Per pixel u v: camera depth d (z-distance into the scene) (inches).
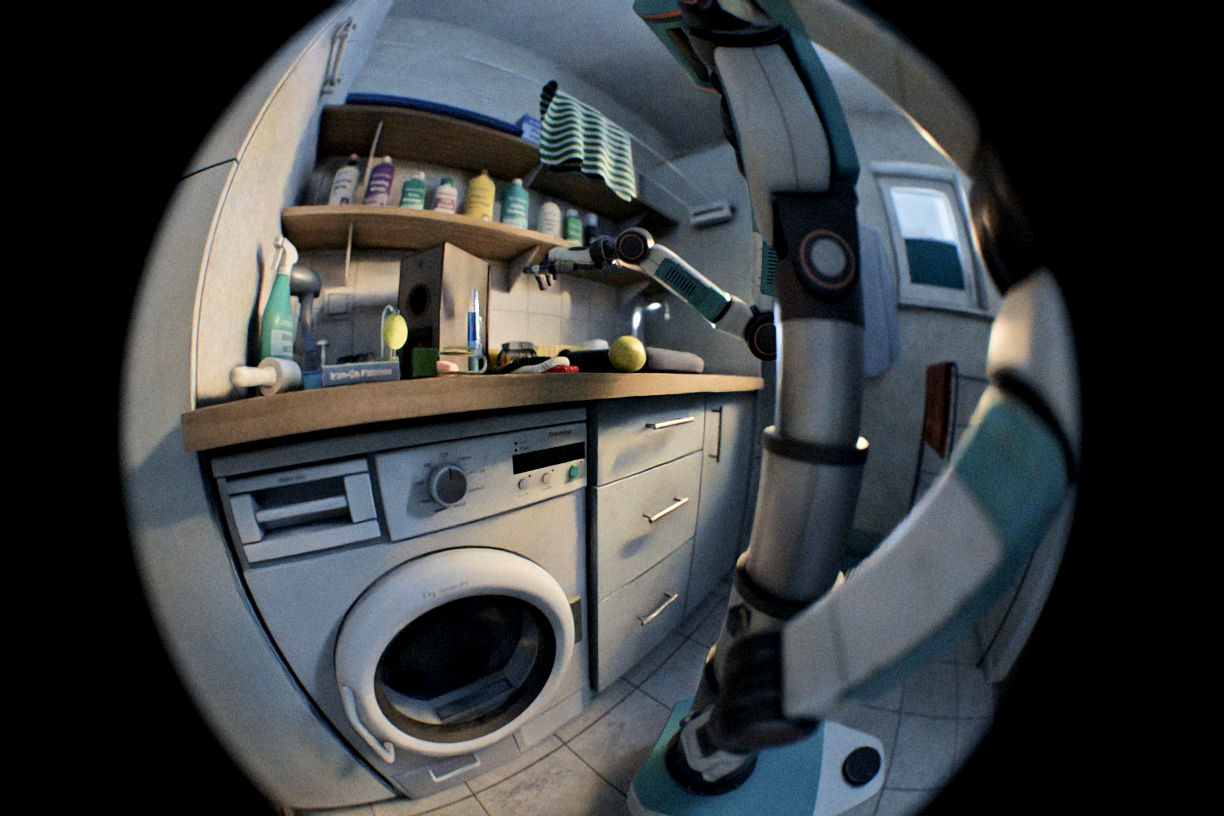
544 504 20.24
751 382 39.27
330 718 8.72
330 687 9.42
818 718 3.80
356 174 17.72
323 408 8.91
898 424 40.08
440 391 12.58
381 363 11.96
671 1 5.26
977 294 23.02
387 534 13.20
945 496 2.86
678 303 53.16
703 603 46.54
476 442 16.19
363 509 11.95
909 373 37.24
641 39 26.96
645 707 27.86
